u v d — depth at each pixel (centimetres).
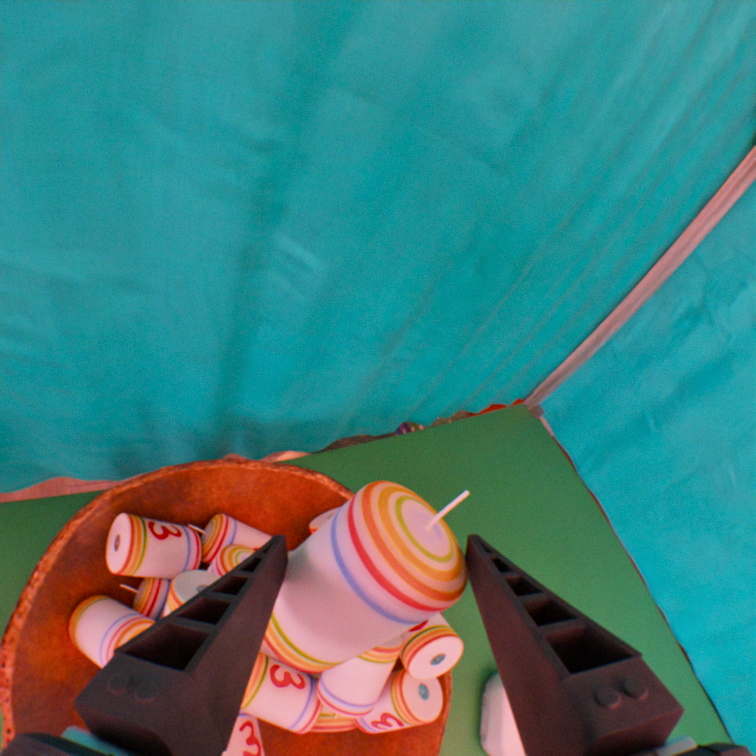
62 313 15.2
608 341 65.1
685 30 13.2
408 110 15.3
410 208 21.7
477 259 29.9
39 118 7.9
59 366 17.7
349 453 49.9
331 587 8.4
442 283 30.7
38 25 5.6
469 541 10.1
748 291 38.5
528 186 24.2
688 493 49.8
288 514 32.2
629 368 61.9
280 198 17.9
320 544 9.6
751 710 29.7
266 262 21.4
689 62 16.5
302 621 8.8
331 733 20.7
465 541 47.0
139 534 19.9
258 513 31.4
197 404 27.7
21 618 12.6
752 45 14.9
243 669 5.9
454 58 13.4
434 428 61.7
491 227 26.9
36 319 14.5
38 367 17.0
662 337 54.9
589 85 16.9
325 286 24.1
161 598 20.6
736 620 36.8
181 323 20.7
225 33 9.0
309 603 8.7
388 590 7.6
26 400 18.6
